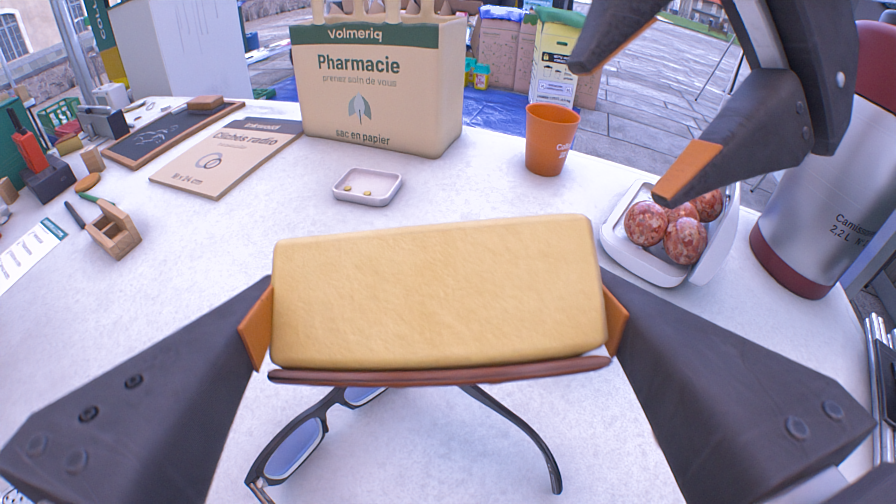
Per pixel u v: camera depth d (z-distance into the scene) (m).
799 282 0.307
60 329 0.254
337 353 0.082
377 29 0.404
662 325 0.066
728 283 0.335
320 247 0.091
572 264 0.082
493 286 0.083
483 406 0.246
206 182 0.451
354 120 0.511
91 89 1.177
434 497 0.195
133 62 1.017
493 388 0.257
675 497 0.181
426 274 0.085
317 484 0.196
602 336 0.076
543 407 0.244
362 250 0.089
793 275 0.311
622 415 0.234
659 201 0.098
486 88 2.957
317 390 0.249
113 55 1.318
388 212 0.411
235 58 1.254
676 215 0.338
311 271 0.089
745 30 0.089
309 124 0.546
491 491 0.198
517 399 0.249
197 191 0.434
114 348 0.250
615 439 0.220
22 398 0.188
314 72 0.480
